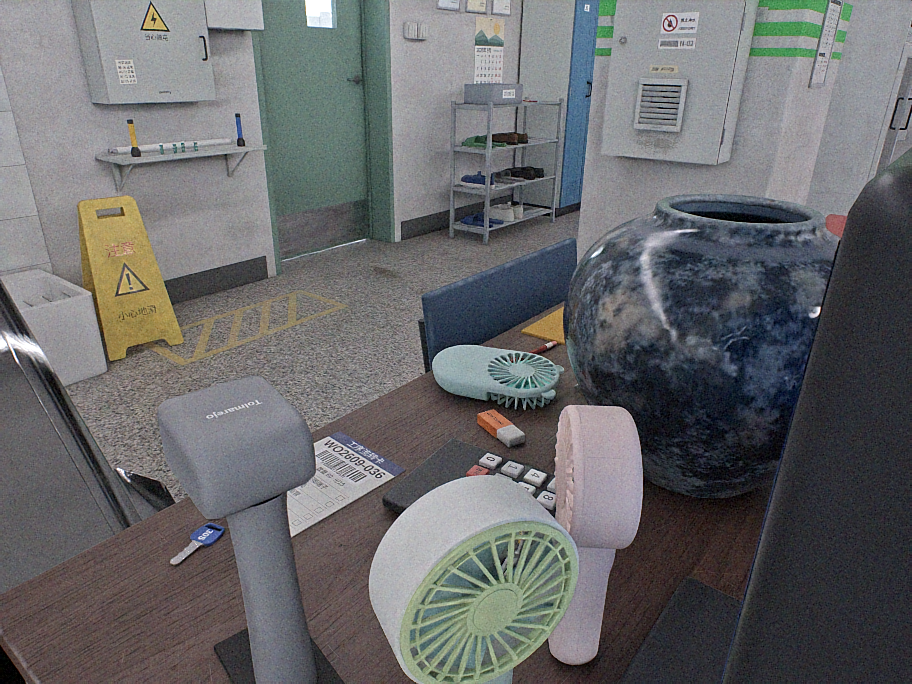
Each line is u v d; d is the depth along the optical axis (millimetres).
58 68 2515
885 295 79
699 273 479
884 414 83
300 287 3428
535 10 4643
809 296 459
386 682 414
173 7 2637
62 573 497
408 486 580
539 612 293
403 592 257
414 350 2699
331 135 3897
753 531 554
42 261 2647
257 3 2935
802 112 2270
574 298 566
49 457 750
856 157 4463
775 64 2068
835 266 87
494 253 4097
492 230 4661
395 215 4248
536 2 4620
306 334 2840
